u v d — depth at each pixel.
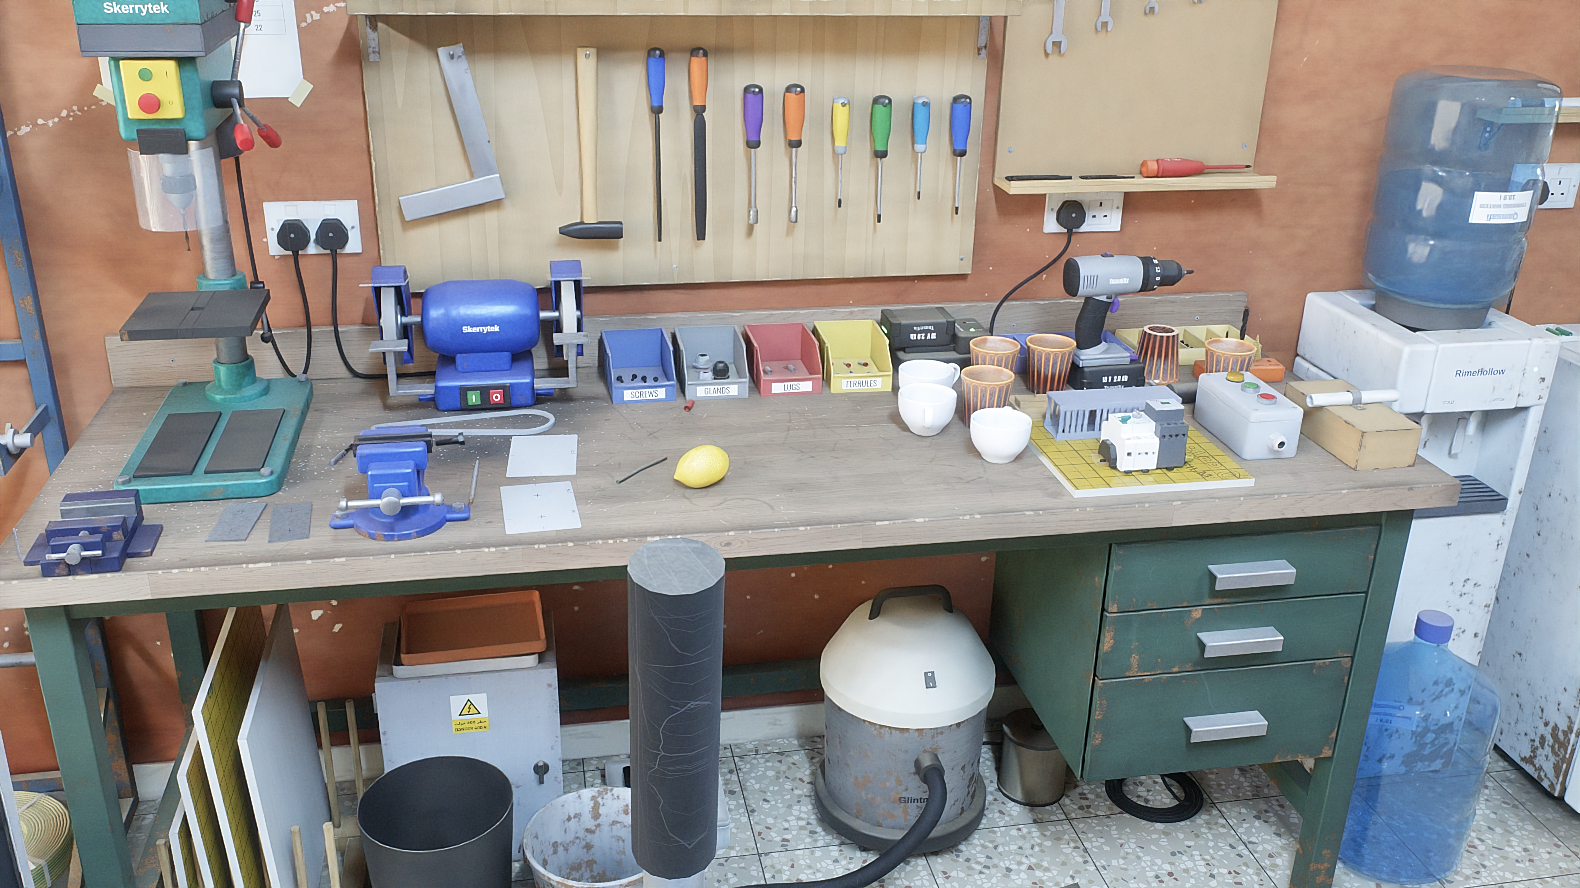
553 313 2.260
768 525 1.870
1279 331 2.699
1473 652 2.654
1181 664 2.147
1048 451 2.096
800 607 2.736
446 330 2.182
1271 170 2.561
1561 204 2.698
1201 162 2.477
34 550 1.741
